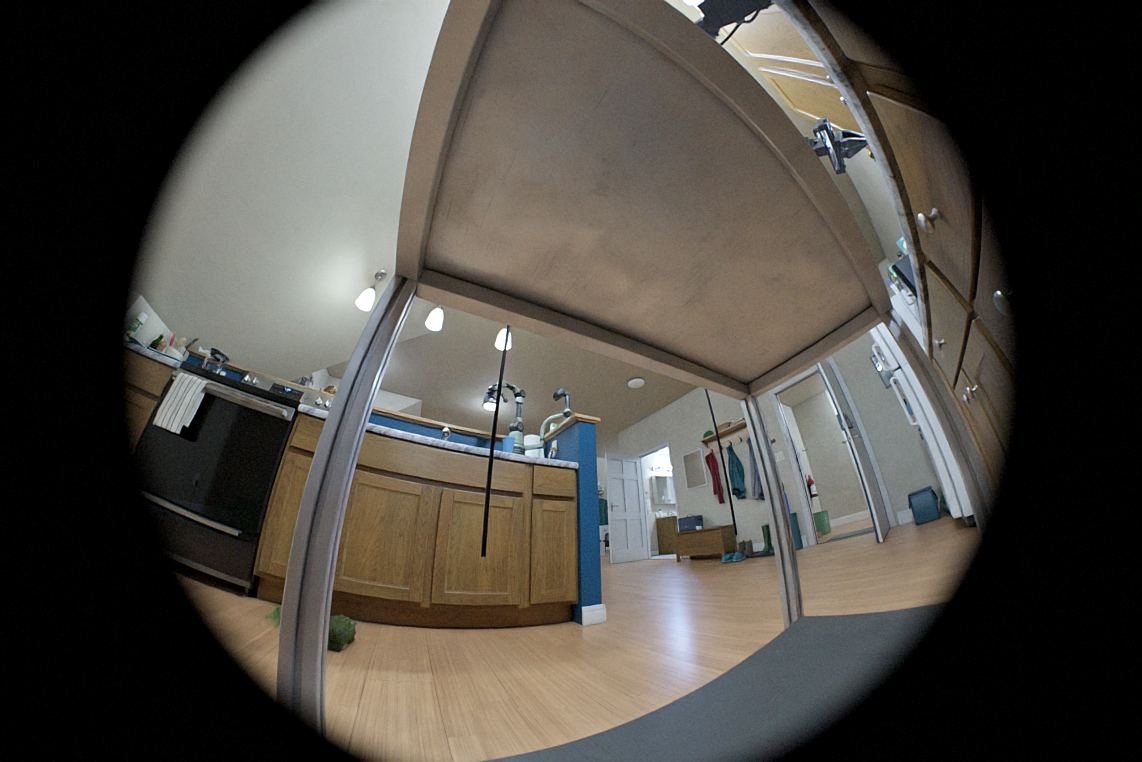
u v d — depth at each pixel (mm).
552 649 833
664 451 6657
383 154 1341
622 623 1137
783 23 408
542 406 5331
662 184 319
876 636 185
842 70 168
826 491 3704
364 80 892
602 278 456
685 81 212
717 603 1244
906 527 1436
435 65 173
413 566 979
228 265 1089
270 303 1545
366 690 373
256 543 682
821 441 4065
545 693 512
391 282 377
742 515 3337
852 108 212
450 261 418
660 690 494
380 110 1092
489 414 5656
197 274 941
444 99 202
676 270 438
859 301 460
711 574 2184
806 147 221
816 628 284
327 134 1005
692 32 150
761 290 462
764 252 393
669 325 551
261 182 929
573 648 844
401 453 1206
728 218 352
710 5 249
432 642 772
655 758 118
